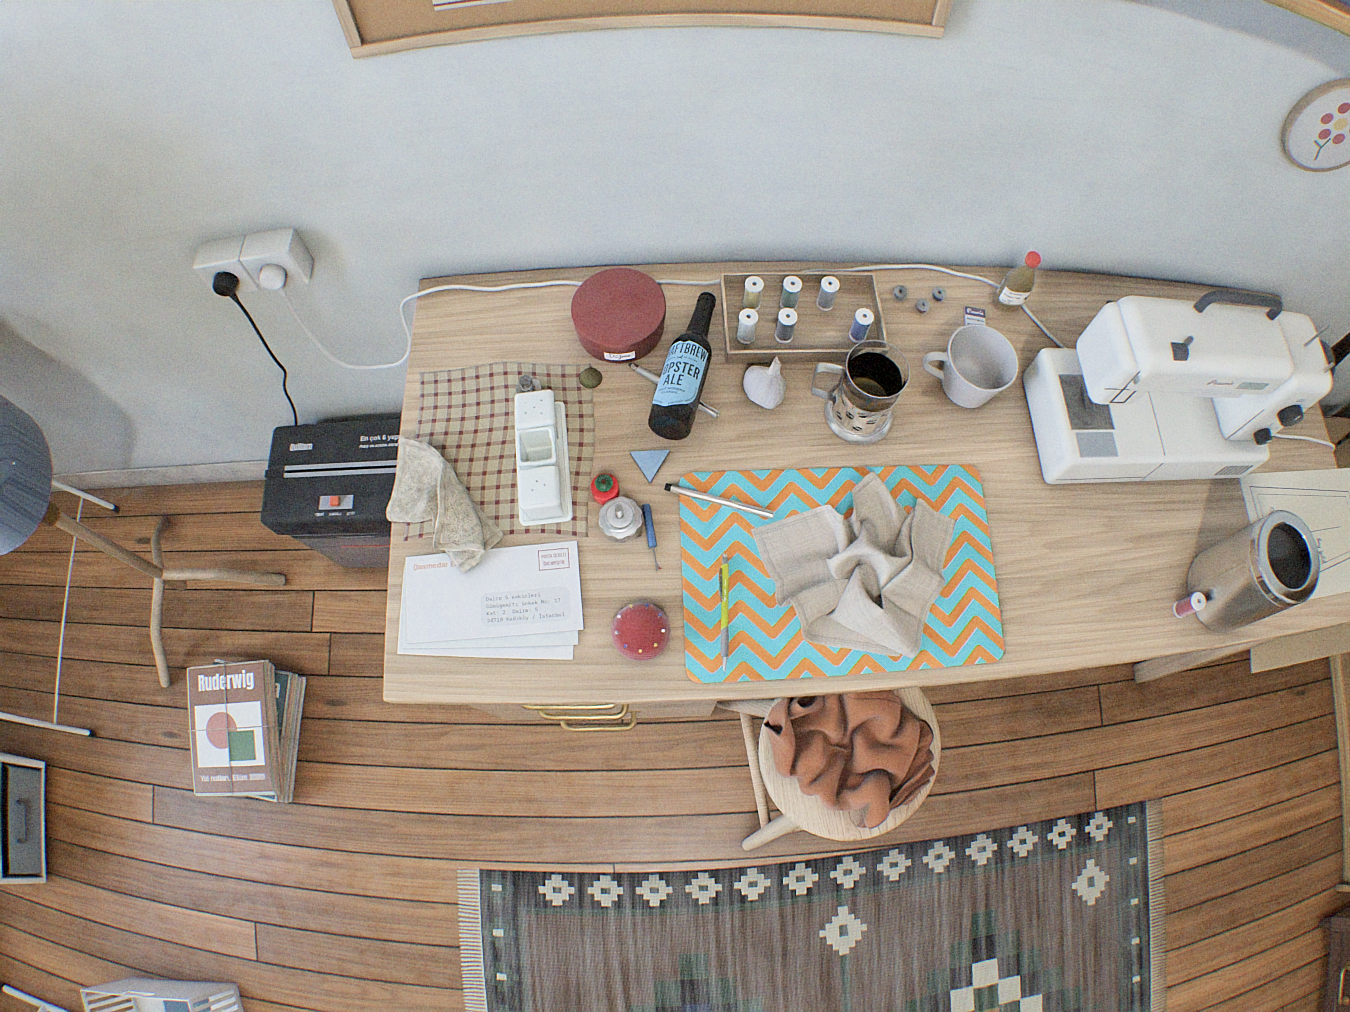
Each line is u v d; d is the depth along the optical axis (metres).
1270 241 1.017
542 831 1.572
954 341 1.026
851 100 0.845
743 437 1.047
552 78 0.806
